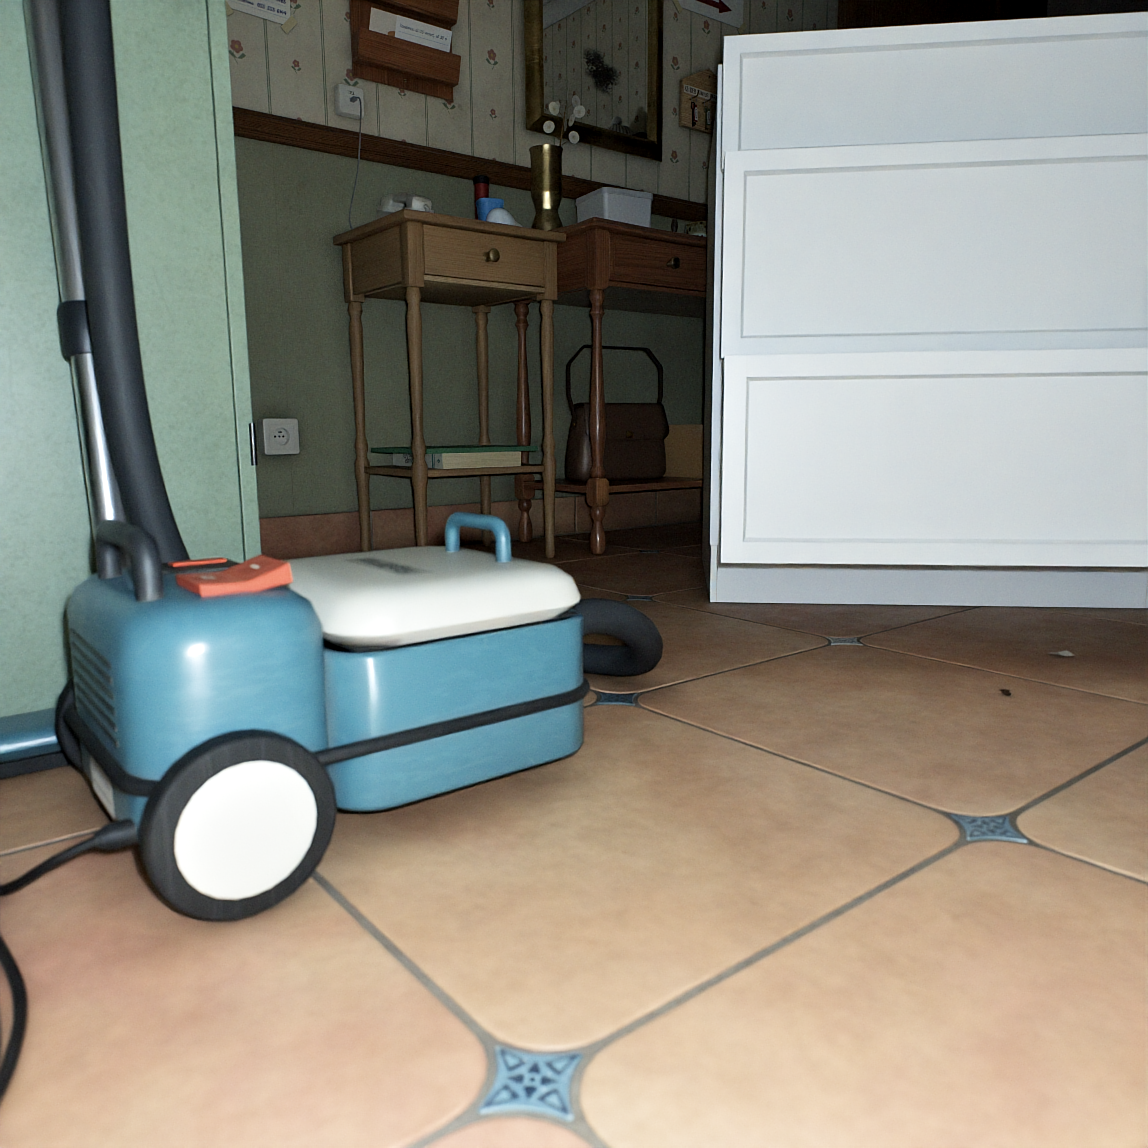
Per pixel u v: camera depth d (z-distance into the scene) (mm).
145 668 578
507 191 2411
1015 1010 495
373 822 738
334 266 2143
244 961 547
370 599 673
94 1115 425
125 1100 434
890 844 692
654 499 2876
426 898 618
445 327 2346
